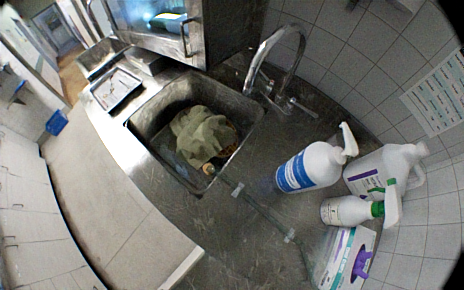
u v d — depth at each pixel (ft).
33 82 2.647
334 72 1.052
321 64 1.092
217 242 0.987
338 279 0.640
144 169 1.213
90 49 2.446
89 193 3.639
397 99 0.685
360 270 0.594
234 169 1.246
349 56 0.824
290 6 0.820
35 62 3.032
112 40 2.664
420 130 0.597
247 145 1.347
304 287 0.782
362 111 1.083
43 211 2.195
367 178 0.903
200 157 1.799
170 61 1.808
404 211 0.753
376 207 0.535
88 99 1.614
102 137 1.338
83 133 4.634
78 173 3.890
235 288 0.815
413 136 0.693
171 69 1.826
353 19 0.565
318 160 0.688
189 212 1.081
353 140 0.527
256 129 1.425
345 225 0.770
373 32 0.518
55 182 3.599
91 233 3.079
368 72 0.782
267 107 1.556
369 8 0.408
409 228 0.588
